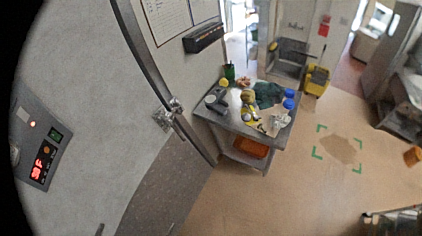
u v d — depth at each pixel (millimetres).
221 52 865
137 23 297
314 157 1563
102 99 293
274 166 1518
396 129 1527
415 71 1098
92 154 286
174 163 804
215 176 1454
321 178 1418
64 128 163
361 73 2686
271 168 1506
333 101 2085
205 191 1358
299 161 1543
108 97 314
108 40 233
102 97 290
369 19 3740
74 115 201
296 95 868
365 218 1086
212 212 1236
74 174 208
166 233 856
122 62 319
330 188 1345
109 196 366
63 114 160
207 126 1071
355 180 1366
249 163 1287
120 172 425
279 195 1339
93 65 220
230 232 1128
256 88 896
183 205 1049
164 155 695
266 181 1426
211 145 1250
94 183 294
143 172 565
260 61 1909
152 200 658
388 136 1691
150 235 657
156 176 664
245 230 1142
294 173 1467
